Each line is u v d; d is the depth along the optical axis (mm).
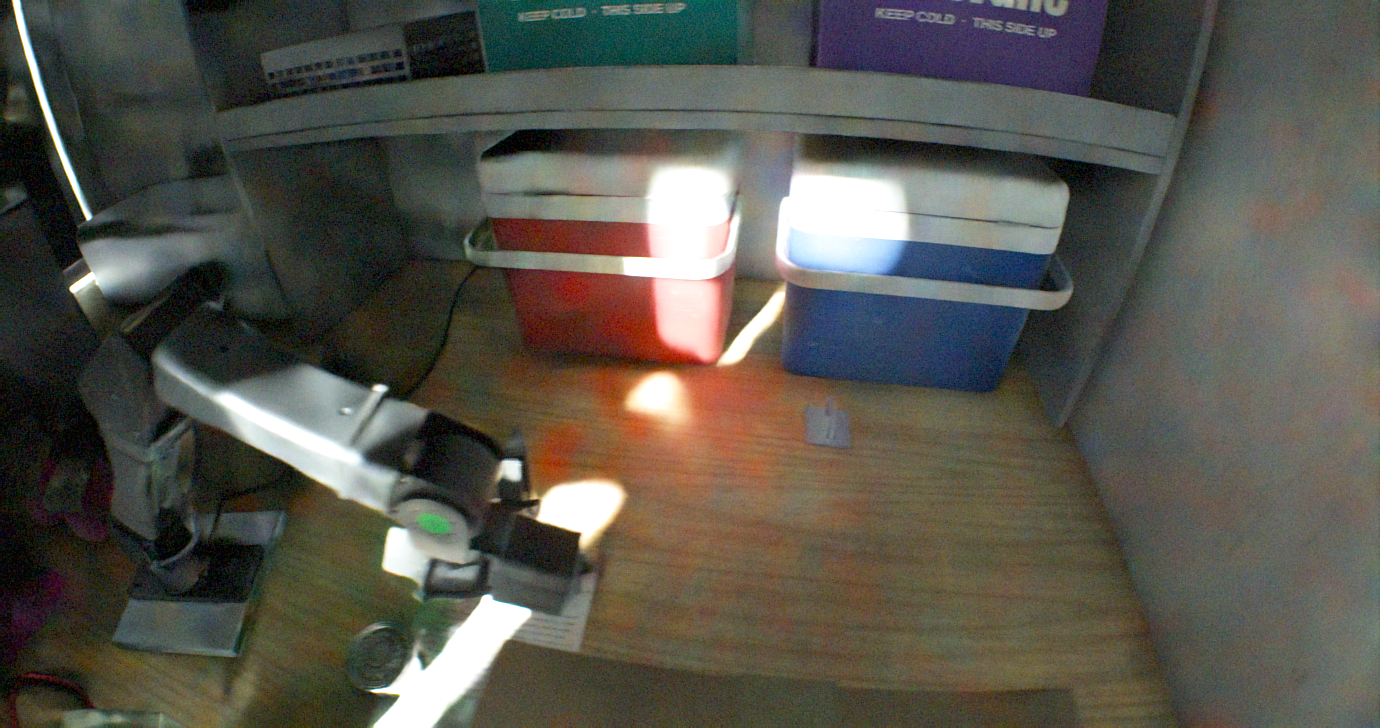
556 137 745
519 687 241
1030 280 632
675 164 645
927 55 519
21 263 602
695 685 242
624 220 698
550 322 831
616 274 753
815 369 786
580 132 761
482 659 471
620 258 665
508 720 227
